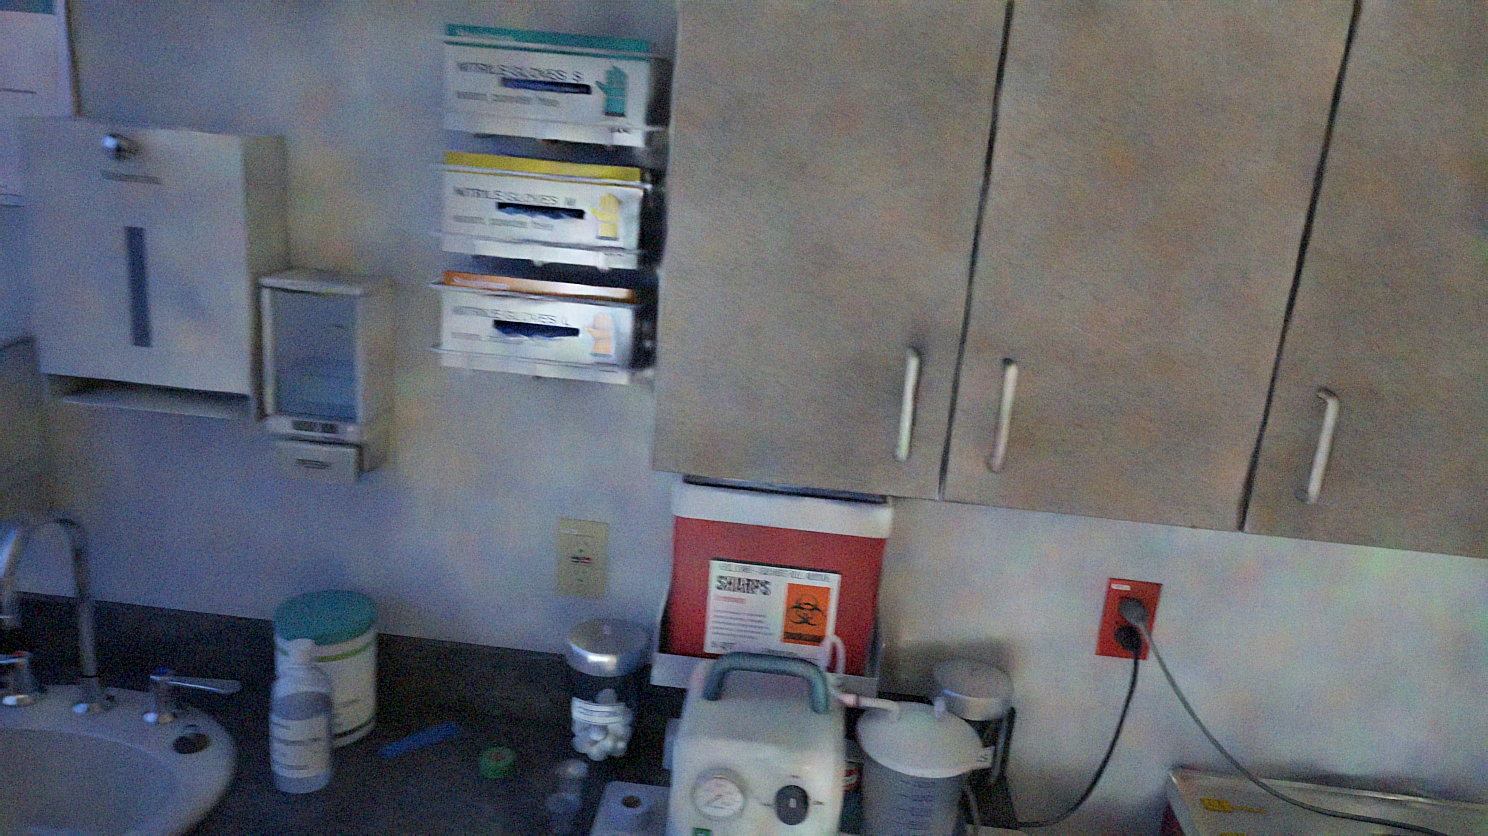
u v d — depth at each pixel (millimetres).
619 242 1318
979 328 1060
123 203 1326
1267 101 985
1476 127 977
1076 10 979
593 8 1328
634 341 1370
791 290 1066
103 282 1355
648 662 1554
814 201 1042
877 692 1530
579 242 1321
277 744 1350
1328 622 1455
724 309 1076
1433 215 999
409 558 1542
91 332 1373
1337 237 1011
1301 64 975
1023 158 1016
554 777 1444
